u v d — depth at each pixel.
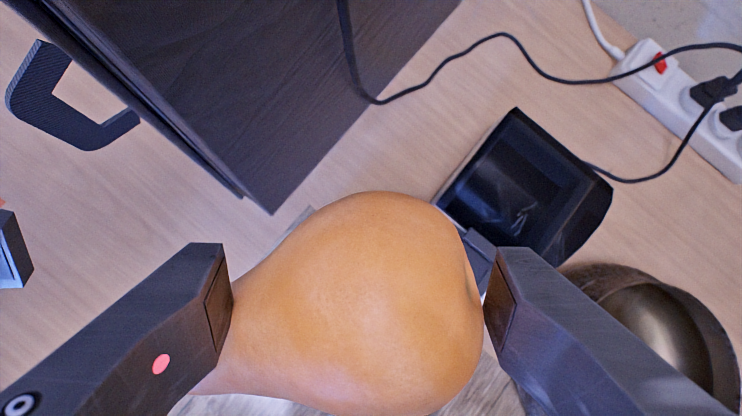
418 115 0.496
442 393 0.100
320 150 0.425
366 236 0.099
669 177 0.525
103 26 0.100
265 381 0.113
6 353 0.407
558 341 0.090
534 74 0.524
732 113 0.481
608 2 0.592
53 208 0.432
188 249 0.105
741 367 0.499
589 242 0.499
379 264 0.095
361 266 0.095
